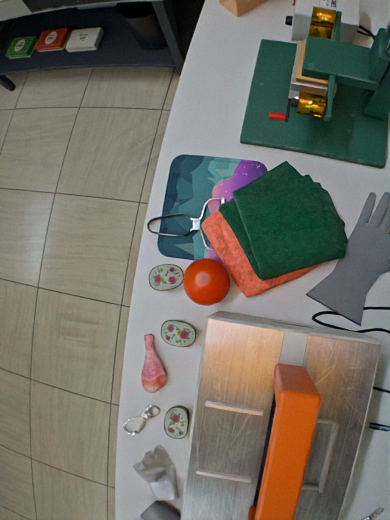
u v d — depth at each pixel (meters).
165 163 0.774
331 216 0.729
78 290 1.612
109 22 1.442
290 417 0.418
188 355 0.758
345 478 0.586
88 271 1.615
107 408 1.591
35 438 1.581
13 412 1.586
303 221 0.710
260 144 0.755
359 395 0.592
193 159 0.771
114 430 1.586
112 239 1.621
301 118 0.753
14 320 1.605
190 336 0.722
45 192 1.631
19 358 1.598
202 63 0.784
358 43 0.787
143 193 1.629
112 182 1.632
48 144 1.640
